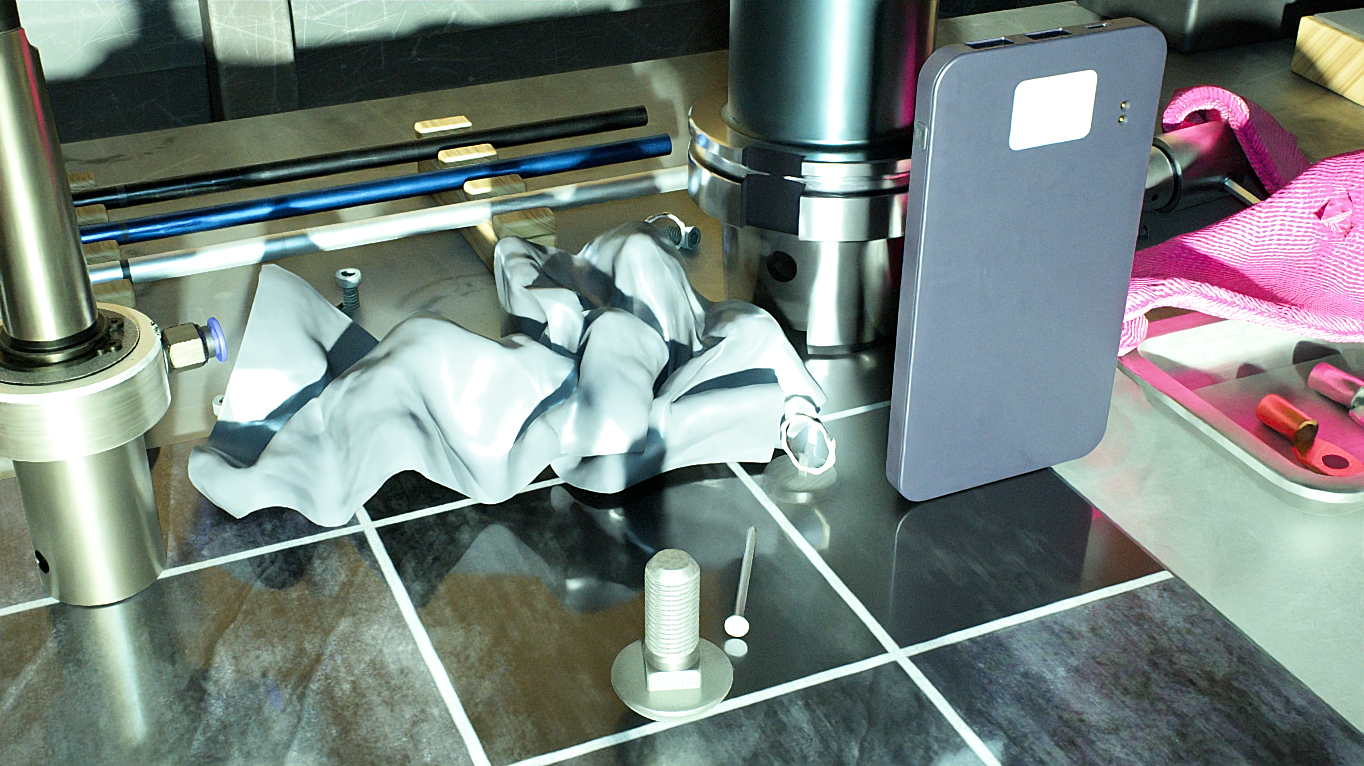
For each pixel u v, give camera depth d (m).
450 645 0.449
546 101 0.821
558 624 0.457
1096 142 0.470
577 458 0.523
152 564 0.470
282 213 0.644
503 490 0.502
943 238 0.463
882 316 0.586
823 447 0.537
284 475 0.488
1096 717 0.425
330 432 0.509
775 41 0.541
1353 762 0.410
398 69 1.070
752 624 0.457
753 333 0.519
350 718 0.423
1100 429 0.529
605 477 0.506
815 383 0.528
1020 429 0.513
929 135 0.445
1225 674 0.439
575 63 1.120
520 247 0.544
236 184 0.669
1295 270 0.582
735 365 0.522
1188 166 0.686
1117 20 0.462
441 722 0.422
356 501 0.490
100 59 0.961
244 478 0.483
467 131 0.707
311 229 0.618
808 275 0.572
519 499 0.510
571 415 0.485
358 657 0.444
